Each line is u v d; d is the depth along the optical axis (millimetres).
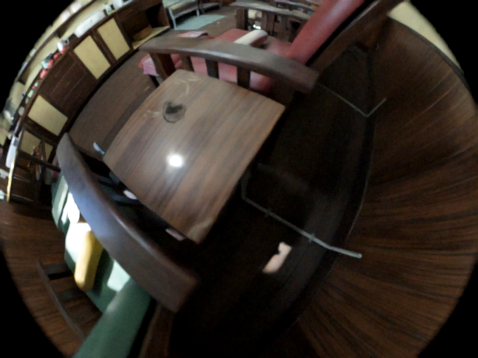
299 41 252
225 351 601
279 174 865
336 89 1036
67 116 862
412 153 385
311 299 581
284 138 915
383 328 149
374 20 73
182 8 1120
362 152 886
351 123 955
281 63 282
